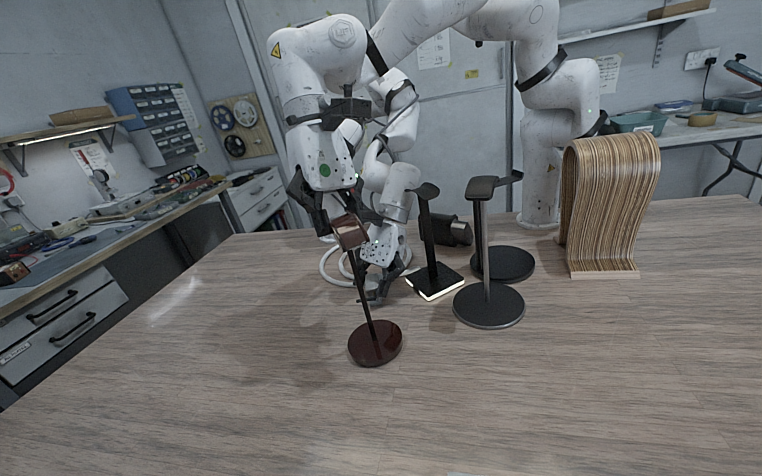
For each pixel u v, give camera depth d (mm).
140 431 552
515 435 433
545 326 588
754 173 1699
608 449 399
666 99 1908
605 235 669
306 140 462
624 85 1909
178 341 754
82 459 526
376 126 2309
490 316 623
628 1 1717
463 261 824
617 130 1552
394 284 792
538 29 585
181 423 551
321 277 885
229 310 828
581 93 652
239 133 2484
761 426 390
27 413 640
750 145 1951
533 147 804
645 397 445
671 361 484
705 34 1730
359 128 909
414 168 705
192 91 2329
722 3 1658
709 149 2000
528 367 520
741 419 400
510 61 1991
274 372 613
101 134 1708
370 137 2357
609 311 590
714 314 542
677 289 606
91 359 756
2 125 1343
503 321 606
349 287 817
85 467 512
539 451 411
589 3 1749
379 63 556
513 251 789
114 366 717
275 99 2287
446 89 2141
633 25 1590
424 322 656
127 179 1830
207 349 709
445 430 457
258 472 454
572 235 685
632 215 627
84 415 608
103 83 1742
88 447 544
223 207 1957
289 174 2585
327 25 453
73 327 1055
